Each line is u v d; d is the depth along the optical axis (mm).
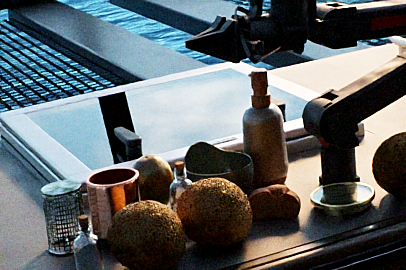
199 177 1862
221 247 1723
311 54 4006
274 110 1930
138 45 4458
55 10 5421
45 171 2136
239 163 1954
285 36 1818
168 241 1636
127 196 1764
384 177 1816
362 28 1877
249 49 1800
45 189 1777
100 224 1773
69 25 5018
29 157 2241
